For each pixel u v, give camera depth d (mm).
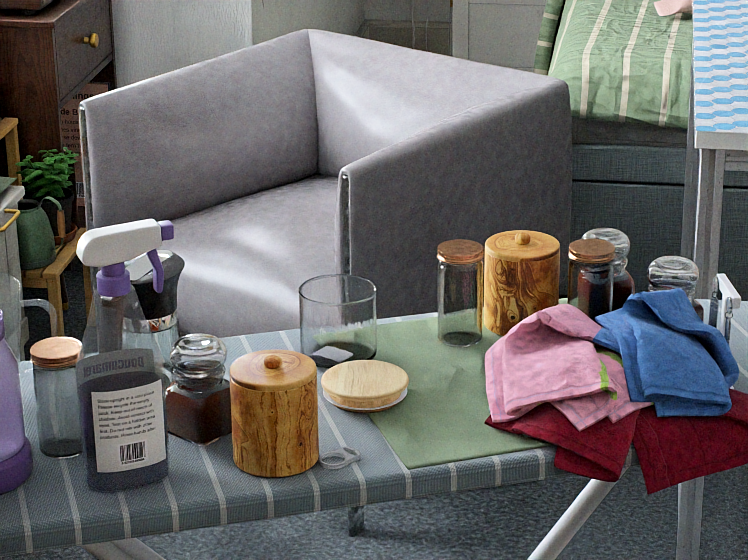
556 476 1854
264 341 2101
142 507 1754
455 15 5826
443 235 3419
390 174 3254
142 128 3617
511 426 1887
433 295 3441
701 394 1872
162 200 3672
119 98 3604
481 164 3465
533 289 2074
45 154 4196
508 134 3515
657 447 1866
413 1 6251
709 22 3386
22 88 4213
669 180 4234
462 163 3416
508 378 1909
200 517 1763
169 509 1755
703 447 1879
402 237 3321
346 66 3889
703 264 2902
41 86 4204
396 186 3274
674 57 4172
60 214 4025
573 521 2097
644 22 4481
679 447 1871
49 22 4136
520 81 3682
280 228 3556
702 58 3167
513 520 3503
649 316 1976
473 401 1953
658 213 4268
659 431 1871
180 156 3666
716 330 1937
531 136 3578
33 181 4195
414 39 6259
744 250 4270
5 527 1723
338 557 3386
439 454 1844
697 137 2806
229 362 2050
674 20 4497
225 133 3722
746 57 3170
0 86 4220
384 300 3325
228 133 3727
